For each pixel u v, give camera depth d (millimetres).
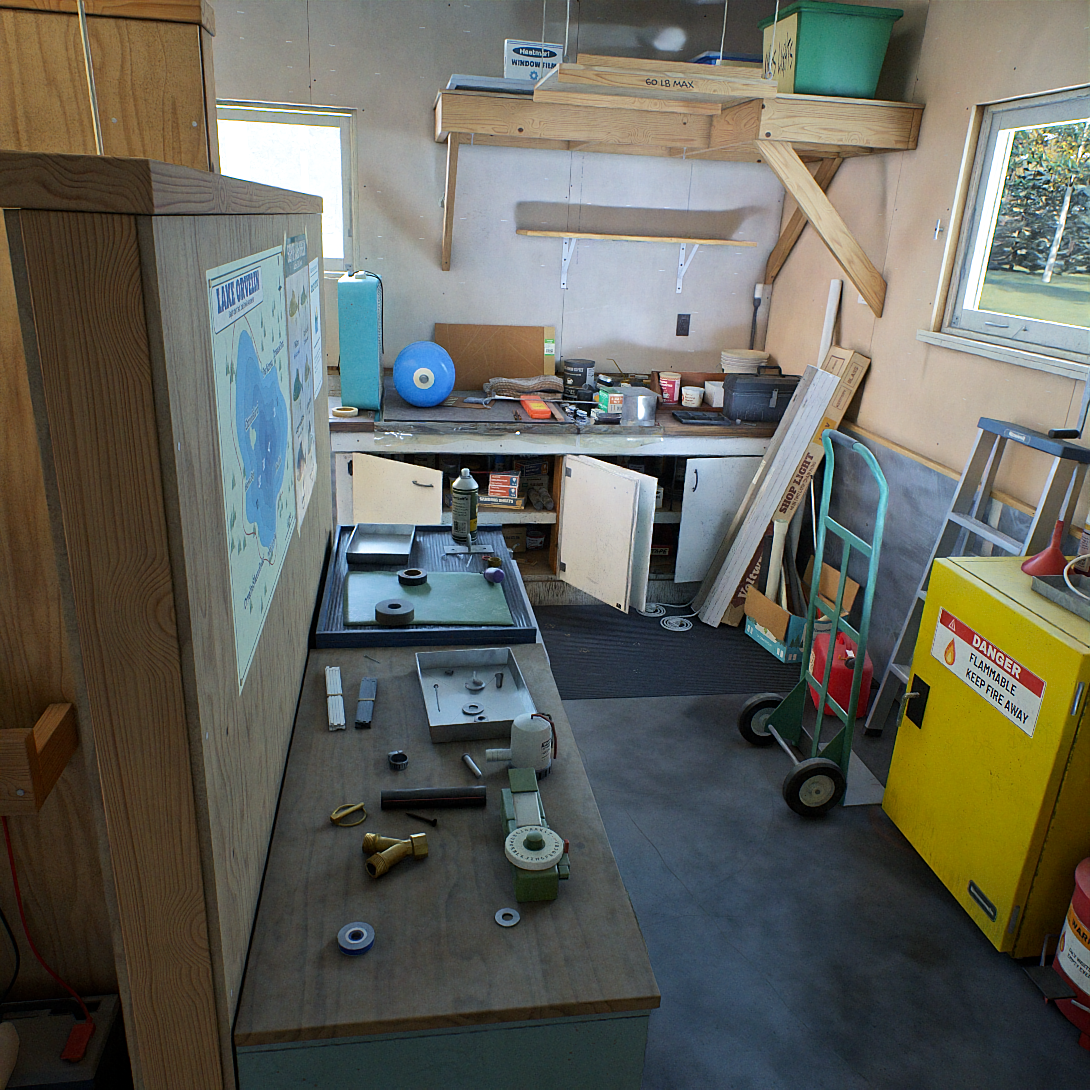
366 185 4312
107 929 1795
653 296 4706
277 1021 943
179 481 731
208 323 848
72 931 1784
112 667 766
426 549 2255
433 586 2026
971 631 2355
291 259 1507
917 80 3440
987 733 2295
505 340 4642
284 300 1412
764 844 2694
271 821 1234
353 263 4469
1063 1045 2068
